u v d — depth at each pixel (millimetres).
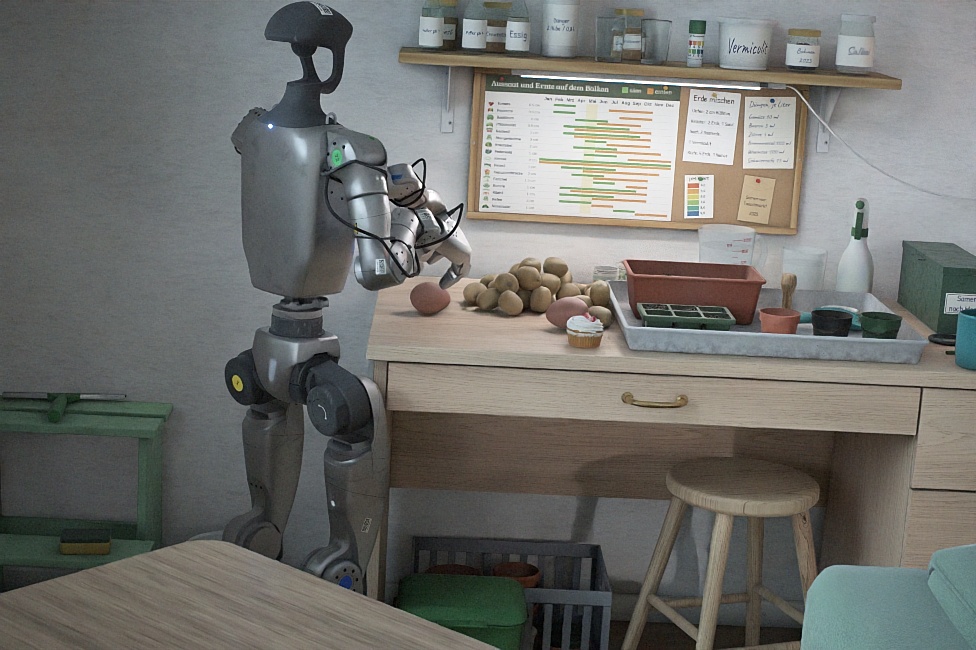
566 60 3340
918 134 3558
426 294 3189
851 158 3567
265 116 2857
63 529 3386
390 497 3712
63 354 3632
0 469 3621
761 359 2998
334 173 2765
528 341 3039
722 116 3533
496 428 3613
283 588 1833
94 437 3673
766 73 3327
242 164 2897
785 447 3632
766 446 3631
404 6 3486
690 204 3571
